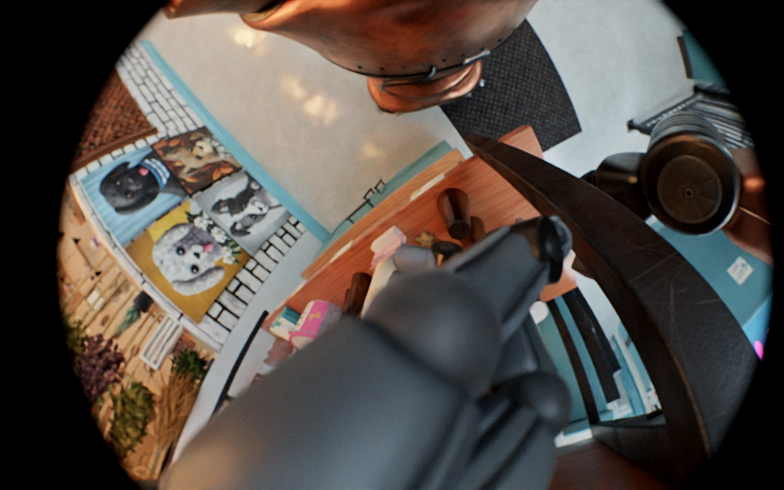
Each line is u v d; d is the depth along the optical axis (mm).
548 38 531
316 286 497
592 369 342
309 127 962
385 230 376
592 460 76
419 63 182
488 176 297
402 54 152
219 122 845
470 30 115
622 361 2067
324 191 1242
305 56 675
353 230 755
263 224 992
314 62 707
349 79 793
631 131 721
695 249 674
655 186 64
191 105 639
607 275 52
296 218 1263
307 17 79
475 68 573
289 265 1071
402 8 82
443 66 207
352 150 1066
